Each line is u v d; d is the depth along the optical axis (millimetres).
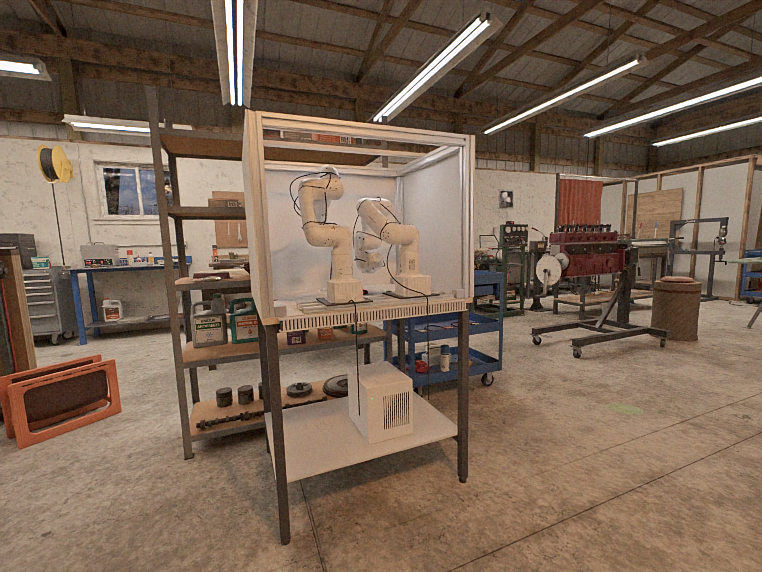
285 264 1788
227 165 4892
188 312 2111
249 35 2894
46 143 4138
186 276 2086
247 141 1058
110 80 4405
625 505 1397
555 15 5011
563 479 1558
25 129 4161
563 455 1731
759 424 1962
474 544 1237
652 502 1409
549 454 1742
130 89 4501
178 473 1674
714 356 3077
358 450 1438
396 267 2026
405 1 4522
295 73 5097
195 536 1305
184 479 1629
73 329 4431
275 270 1772
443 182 1584
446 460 1717
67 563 1206
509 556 1186
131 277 4606
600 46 5636
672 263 6122
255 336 2078
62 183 4233
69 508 1465
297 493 1517
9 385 1868
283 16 4484
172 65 4522
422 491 1508
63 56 4109
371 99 5568
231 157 2100
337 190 1311
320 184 1282
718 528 1276
